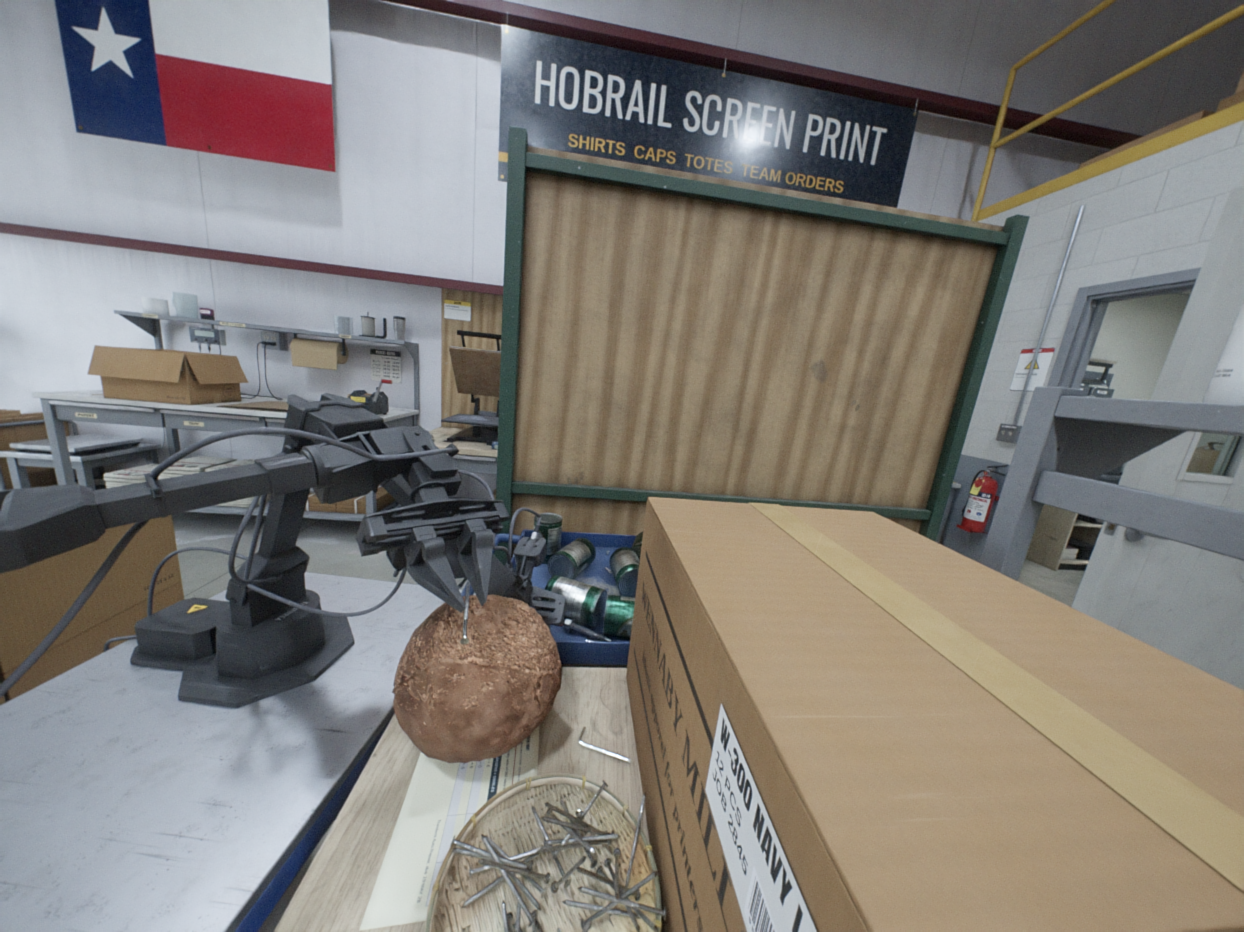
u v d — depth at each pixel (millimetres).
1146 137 2404
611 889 365
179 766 459
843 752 187
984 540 2738
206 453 3093
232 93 2458
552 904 350
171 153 2657
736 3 2789
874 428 1169
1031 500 489
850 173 2922
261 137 2522
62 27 2313
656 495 1120
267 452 3137
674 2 2752
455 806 420
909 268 1075
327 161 2585
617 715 553
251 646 568
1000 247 1078
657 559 468
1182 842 161
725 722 244
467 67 2715
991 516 2704
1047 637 304
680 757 327
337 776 466
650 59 2639
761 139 2812
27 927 326
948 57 3000
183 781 444
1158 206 2018
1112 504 414
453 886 349
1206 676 276
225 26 2385
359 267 2743
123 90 2403
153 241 2590
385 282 2955
